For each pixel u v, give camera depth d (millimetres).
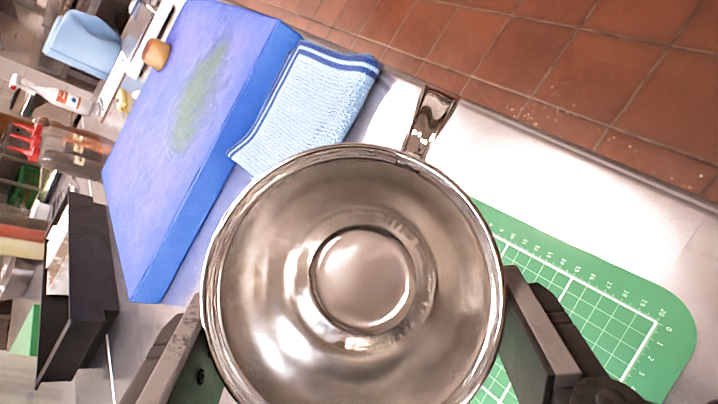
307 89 517
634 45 1073
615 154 1026
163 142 748
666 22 1036
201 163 604
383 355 143
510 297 95
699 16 990
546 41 1253
